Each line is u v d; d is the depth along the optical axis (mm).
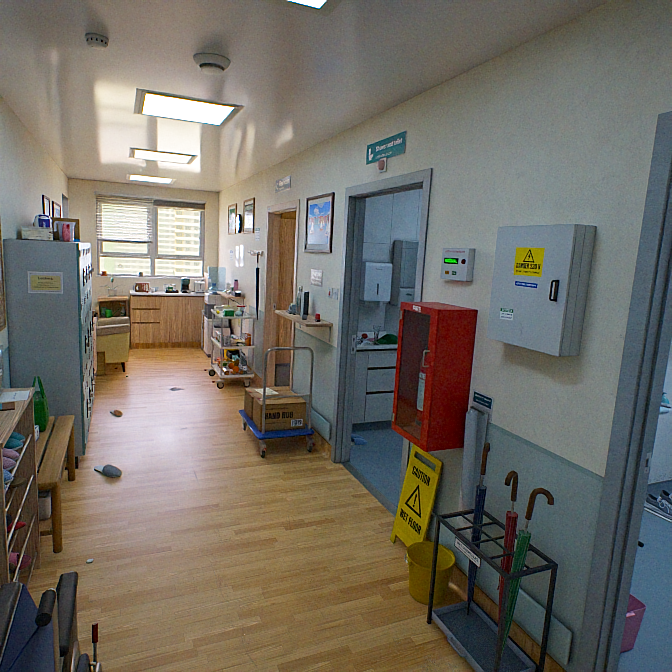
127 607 2352
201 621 2288
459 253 2488
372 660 2119
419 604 2476
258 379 6313
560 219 1966
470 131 2458
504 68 2236
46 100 3406
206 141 4468
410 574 2507
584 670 1881
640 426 1712
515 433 2208
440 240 2701
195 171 6316
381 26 2041
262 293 6083
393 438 4706
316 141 4233
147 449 4162
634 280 1674
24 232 3458
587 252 1820
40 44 2422
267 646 2164
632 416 1696
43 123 4098
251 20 2049
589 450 1860
